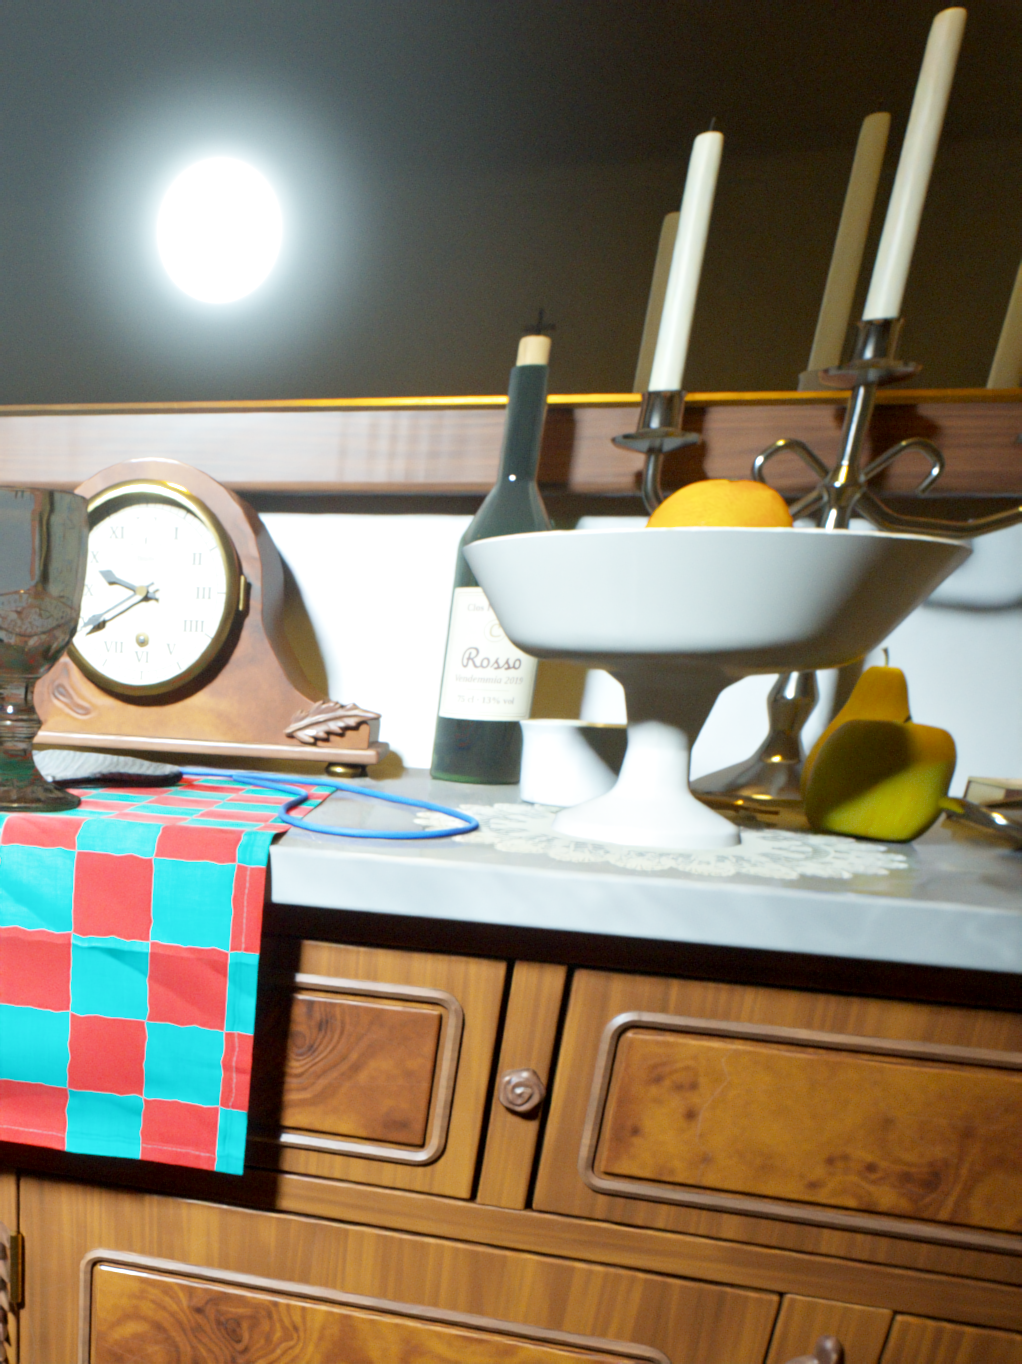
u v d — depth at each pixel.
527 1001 0.600
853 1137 0.573
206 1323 0.719
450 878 0.561
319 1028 0.633
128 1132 0.650
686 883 0.533
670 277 0.799
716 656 0.558
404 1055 0.624
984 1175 0.561
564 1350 0.658
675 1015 0.579
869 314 0.773
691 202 0.778
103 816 0.647
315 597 1.023
